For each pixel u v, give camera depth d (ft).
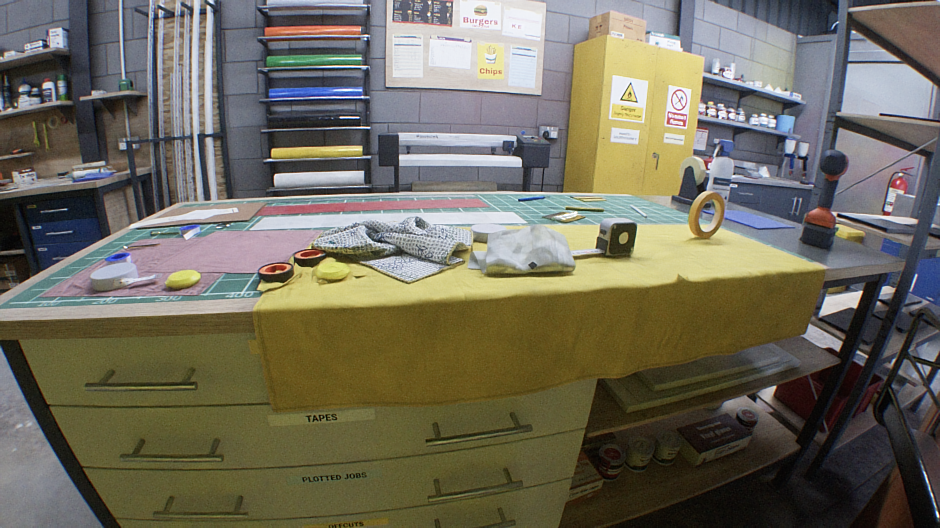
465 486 2.186
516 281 1.802
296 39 7.203
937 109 3.906
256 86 7.738
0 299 1.311
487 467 2.164
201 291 1.553
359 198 3.628
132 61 6.779
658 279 1.862
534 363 1.758
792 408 4.224
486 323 1.651
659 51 7.991
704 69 9.983
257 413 1.695
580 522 2.849
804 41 10.022
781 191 9.629
